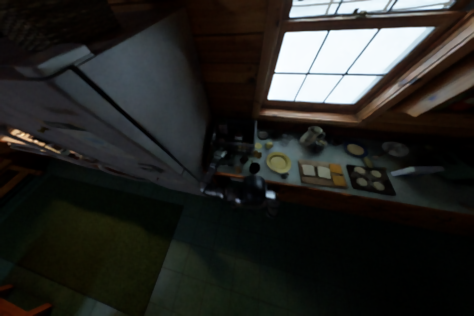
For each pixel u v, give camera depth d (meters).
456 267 1.192
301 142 1.030
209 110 1.037
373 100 0.812
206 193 0.717
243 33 0.607
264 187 0.478
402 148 0.859
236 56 0.698
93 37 0.342
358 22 0.555
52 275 1.398
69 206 1.821
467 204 0.729
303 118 0.970
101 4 0.339
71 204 1.835
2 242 1.626
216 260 1.360
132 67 0.351
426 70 0.582
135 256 1.432
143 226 1.597
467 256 1.226
